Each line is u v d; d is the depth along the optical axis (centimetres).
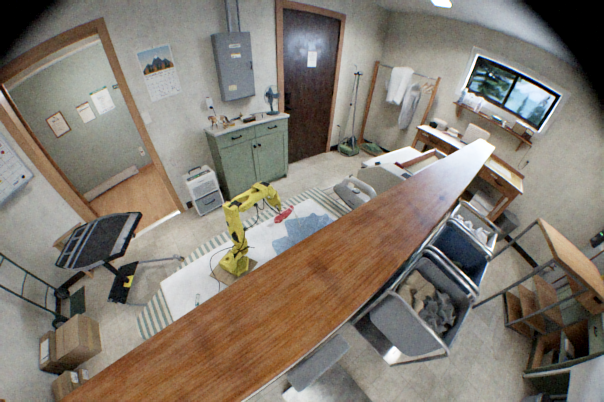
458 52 115.0
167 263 178.8
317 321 24.1
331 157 292.7
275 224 83.5
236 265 68.6
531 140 110.8
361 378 124.1
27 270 110.1
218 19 86.9
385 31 156.3
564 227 115.1
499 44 72.2
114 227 109.7
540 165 115.4
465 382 113.1
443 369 121.6
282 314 24.7
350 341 139.4
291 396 112.6
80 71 116.6
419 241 31.5
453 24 92.3
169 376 19.9
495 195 188.8
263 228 82.3
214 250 76.2
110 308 150.3
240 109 170.2
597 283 50.9
